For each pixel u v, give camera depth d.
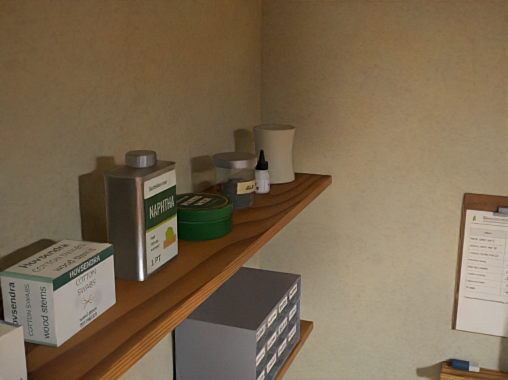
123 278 0.787
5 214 0.724
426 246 1.431
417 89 1.360
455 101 1.339
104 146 0.899
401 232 1.444
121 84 0.925
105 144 0.901
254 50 1.418
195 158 1.182
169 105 1.068
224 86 1.279
